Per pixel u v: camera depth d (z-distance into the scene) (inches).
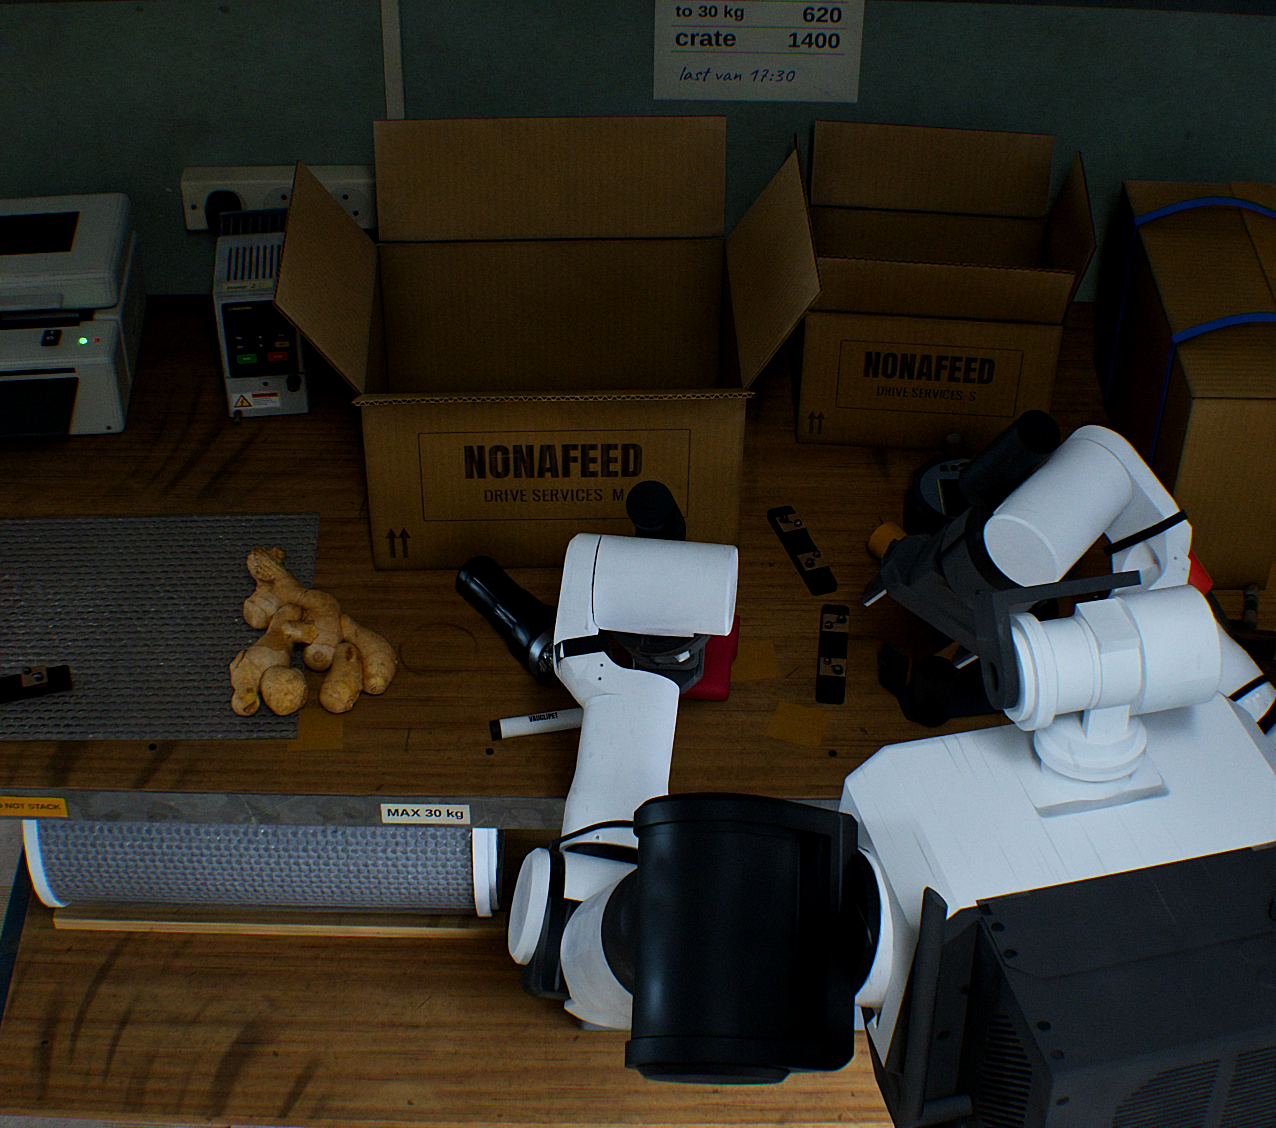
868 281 81.40
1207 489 78.38
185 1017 94.43
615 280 85.42
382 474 78.90
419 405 76.93
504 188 82.99
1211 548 80.23
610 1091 92.01
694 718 76.53
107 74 88.26
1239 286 80.88
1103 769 47.35
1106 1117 43.05
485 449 78.37
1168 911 45.34
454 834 91.97
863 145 87.43
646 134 82.14
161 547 82.83
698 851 46.43
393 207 83.19
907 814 48.09
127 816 74.39
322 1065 92.73
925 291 81.73
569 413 77.42
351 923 97.69
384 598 80.88
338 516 84.27
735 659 78.70
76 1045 93.10
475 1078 92.40
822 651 78.60
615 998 51.78
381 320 84.38
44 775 74.03
